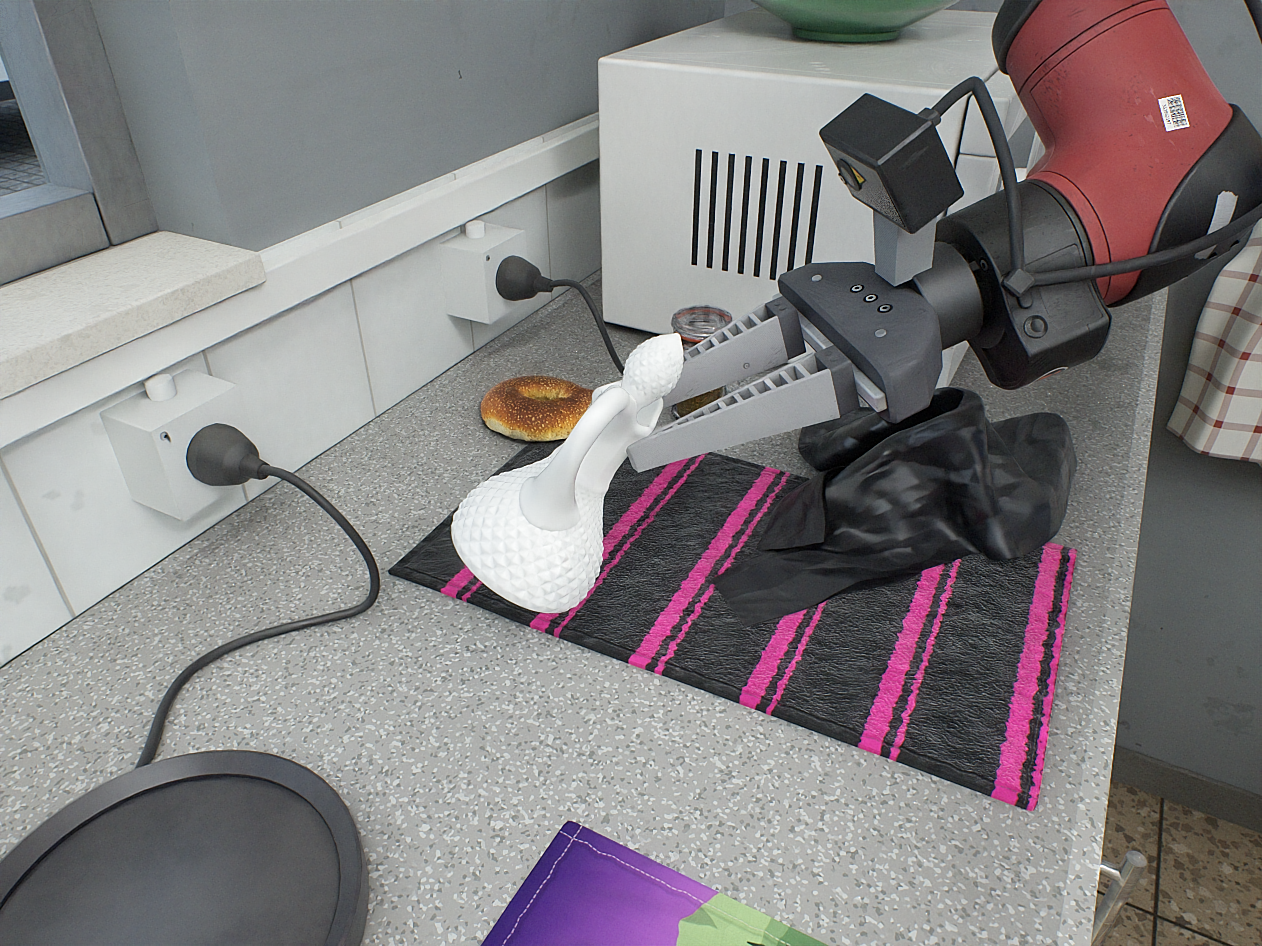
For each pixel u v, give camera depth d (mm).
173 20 562
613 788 493
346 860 437
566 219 1021
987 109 455
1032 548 648
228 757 485
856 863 455
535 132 934
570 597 503
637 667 566
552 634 588
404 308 818
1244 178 477
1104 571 640
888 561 640
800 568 623
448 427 807
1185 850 1466
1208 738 1460
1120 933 1354
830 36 873
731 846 463
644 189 856
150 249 637
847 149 450
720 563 643
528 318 998
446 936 425
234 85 612
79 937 409
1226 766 1470
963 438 627
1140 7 489
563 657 574
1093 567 644
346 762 508
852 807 482
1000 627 588
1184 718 1463
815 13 832
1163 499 1301
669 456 491
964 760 502
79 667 568
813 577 614
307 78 663
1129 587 626
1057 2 500
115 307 554
